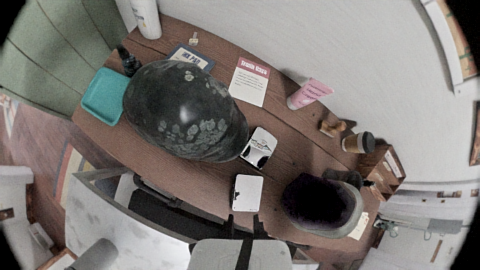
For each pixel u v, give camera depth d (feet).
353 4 0.454
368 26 0.508
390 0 0.258
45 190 2.229
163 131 0.395
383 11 0.352
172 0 0.960
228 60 1.242
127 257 1.136
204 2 0.918
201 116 0.394
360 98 1.051
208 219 2.895
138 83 0.369
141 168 0.999
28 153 2.007
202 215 2.879
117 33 1.464
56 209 2.311
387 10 0.326
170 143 0.431
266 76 1.296
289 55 1.118
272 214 1.181
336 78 1.048
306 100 1.118
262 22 0.931
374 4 0.359
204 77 0.404
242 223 1.119
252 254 0.404
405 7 0.211
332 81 1.103
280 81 1.332
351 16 0.531
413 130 0.810
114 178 3.133
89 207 1.108
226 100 0.465
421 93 0.517
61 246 2.021
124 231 1.188
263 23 0.936
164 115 0.365
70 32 0.701
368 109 1.085
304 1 0.622
